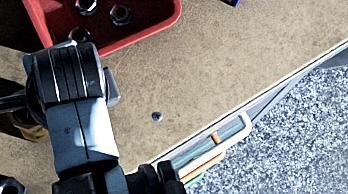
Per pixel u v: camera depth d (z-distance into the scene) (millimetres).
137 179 497
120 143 771
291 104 1725
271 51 813
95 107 507
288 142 1703
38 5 791
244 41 812
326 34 825
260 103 1185
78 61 504
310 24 825
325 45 821
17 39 786
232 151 1684
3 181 733
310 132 1714
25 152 758
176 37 805
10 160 755
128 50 796
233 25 816
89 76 504
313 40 821
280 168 1686
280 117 1715
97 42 790
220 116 789
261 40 815
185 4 816
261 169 1681
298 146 1703
